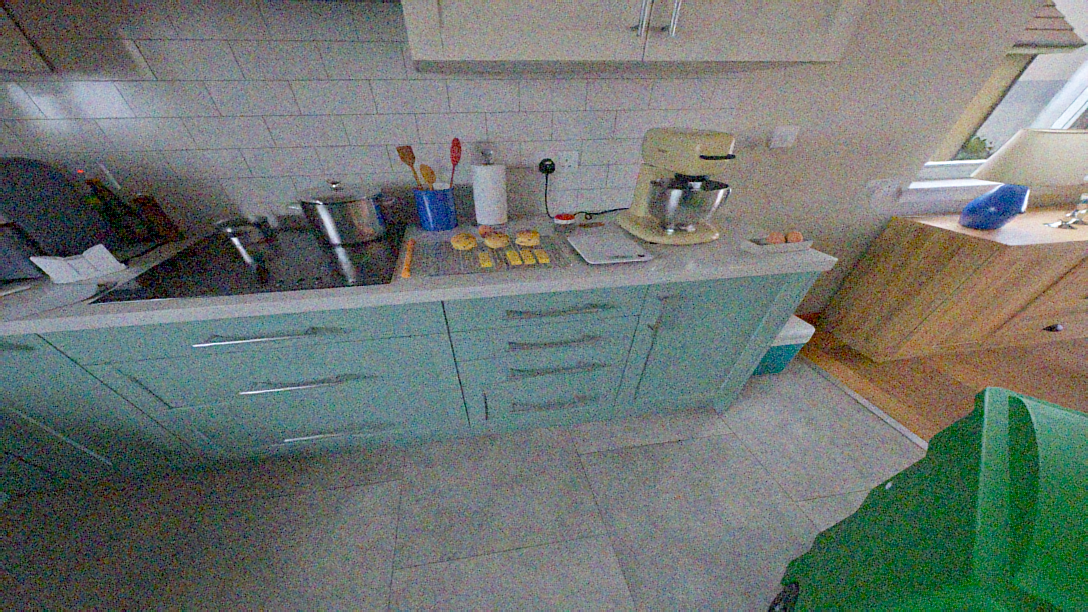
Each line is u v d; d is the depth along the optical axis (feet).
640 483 4.001
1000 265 4.452
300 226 4.036
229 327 2.673
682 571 3.253
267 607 3.052
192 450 3.626
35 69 2.764
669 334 3.554
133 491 3.980
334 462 4.274
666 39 2.504
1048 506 1.469
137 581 3.228
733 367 4.139
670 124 3.923
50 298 2.559
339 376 3.167
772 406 4.978
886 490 2.872
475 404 3.826
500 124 3.668
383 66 3.203
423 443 4.499
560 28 2.393
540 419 4.235
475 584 3.182
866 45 3.704
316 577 3.241
